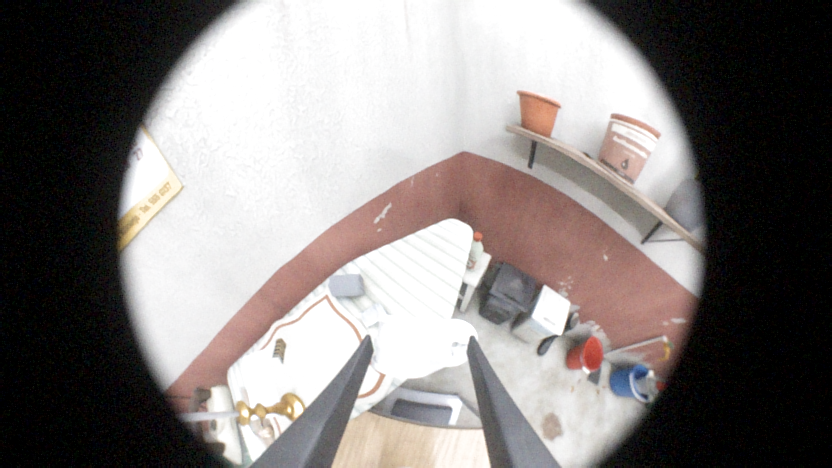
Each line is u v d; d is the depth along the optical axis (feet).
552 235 2.132
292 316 1.191
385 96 1.096
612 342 1.270
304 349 0.988
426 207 2.472
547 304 2.294
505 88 1.295
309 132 0.848
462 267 1.497
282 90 0.489
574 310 2.214
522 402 1.767
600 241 1.343
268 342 0.953
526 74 0.932
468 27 0.774
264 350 0.876
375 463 0.380
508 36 0.632
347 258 1.747
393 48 0.754
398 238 2.302
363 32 0.496
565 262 2.100
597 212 1.247
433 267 1.527
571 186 1.468
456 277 1.434
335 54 0.539
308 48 0.382
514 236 2.801
